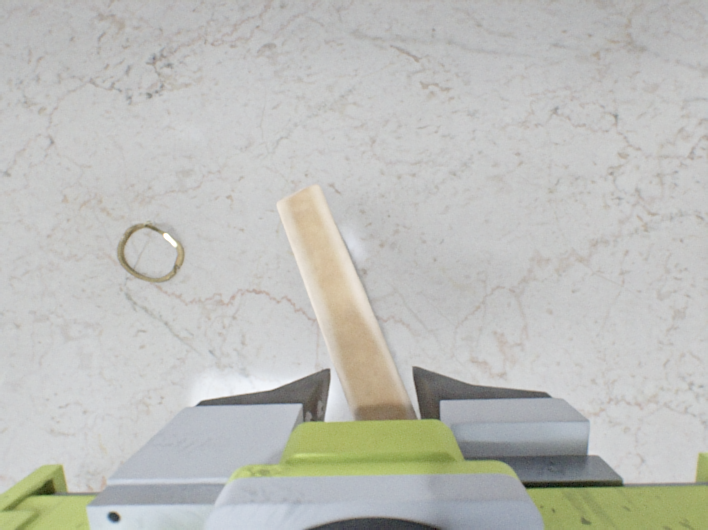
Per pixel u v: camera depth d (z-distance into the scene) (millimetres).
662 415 230
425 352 244
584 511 64
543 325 242
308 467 53
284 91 276
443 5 278
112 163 276
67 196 275
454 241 253
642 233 247
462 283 249
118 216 270
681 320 238
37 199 276
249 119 275
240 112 276
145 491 62
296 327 251
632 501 66
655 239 246
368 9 282
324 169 266
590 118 260
